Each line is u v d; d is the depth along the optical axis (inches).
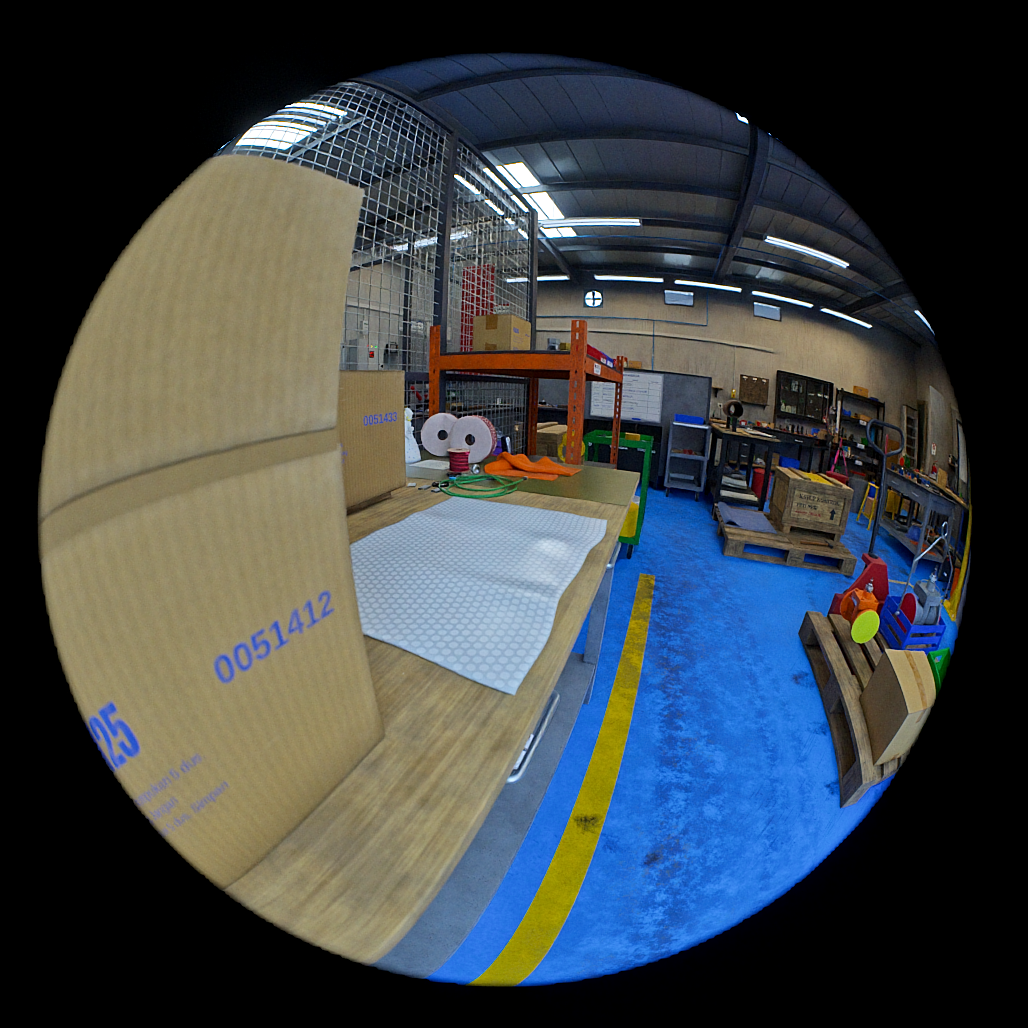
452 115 76.18
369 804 7.37
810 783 31.54
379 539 22.96
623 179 117.82
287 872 4.85
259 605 5.60
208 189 2.43
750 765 38.11
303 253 4.69
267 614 5.77
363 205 144.64
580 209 154.89
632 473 43.69
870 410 203.41
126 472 3.21
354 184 118.41
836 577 88.16
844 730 37.26
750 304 224.71
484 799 7.87
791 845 23.10
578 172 117.57
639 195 130.34
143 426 3.31
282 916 3.30
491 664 12.81
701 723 47.27
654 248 191.25
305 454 6.22
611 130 79.31
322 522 6.84
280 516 5.89
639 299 258.05
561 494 33.88
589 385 191.83
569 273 241.31
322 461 6.63
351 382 24.09
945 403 110.64
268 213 3.71
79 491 2.48
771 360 231.82
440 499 31.68
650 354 268.71
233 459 4.86
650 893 23.75
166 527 3.92
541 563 20.55
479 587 17.70
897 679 27.86
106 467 2.87
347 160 97.17
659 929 18.31
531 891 25.83
